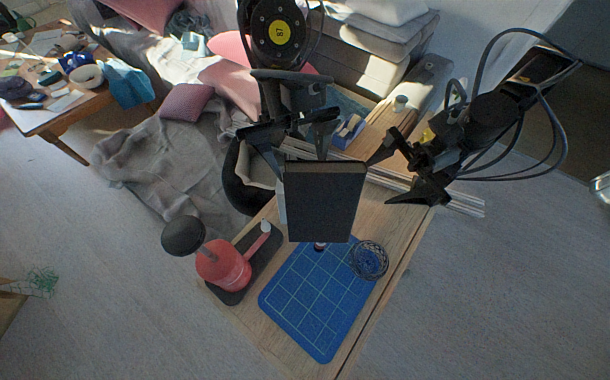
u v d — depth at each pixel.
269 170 1.245
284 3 0.246
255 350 1.237
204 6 1.924
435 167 0.393
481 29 1.474
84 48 1.829
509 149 0.571
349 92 1.634
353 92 1.643
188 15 2.070
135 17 1.855
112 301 1.349
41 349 1.235
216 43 1.382
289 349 0.532
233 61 1.539
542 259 1.481
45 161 1.838
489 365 1.210
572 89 2.302
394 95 1.434
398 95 1.302
